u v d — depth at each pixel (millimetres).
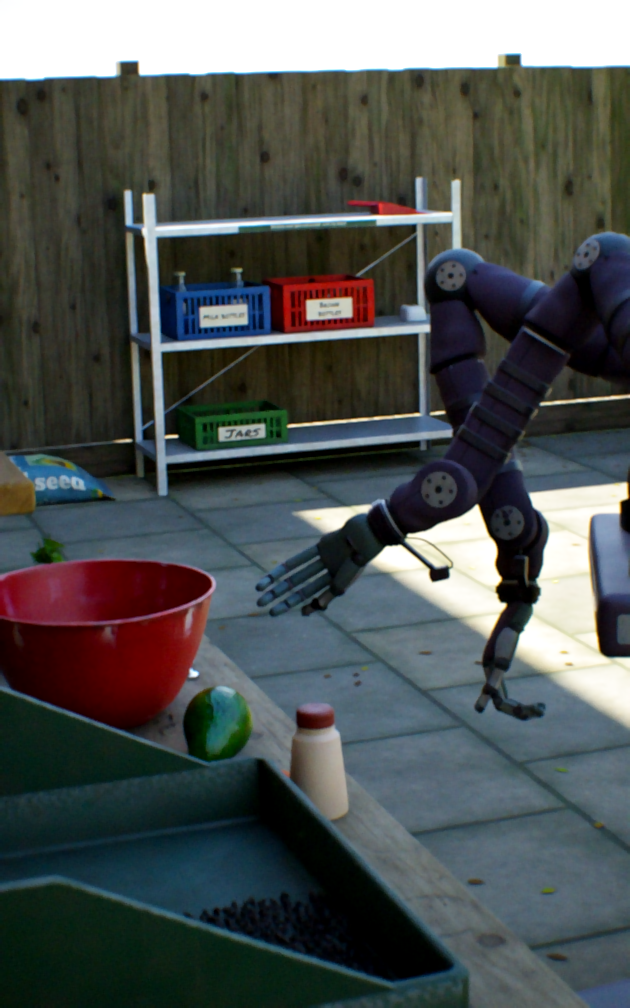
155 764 1721
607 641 2126
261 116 7734
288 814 1684
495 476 2492
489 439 2385
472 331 2533
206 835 1733
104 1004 1216
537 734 4560
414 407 8238
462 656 5212
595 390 8544
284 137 7787
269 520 6949
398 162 7982
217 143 7693
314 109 7802
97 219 7579
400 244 7992
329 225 7446
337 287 7570
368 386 8144
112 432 7785
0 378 7581
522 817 4040
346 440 7672
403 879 1653
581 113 8231
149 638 1988
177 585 2193
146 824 1731
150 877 1640
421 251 8038
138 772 1717
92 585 2224
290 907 1566
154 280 7249
